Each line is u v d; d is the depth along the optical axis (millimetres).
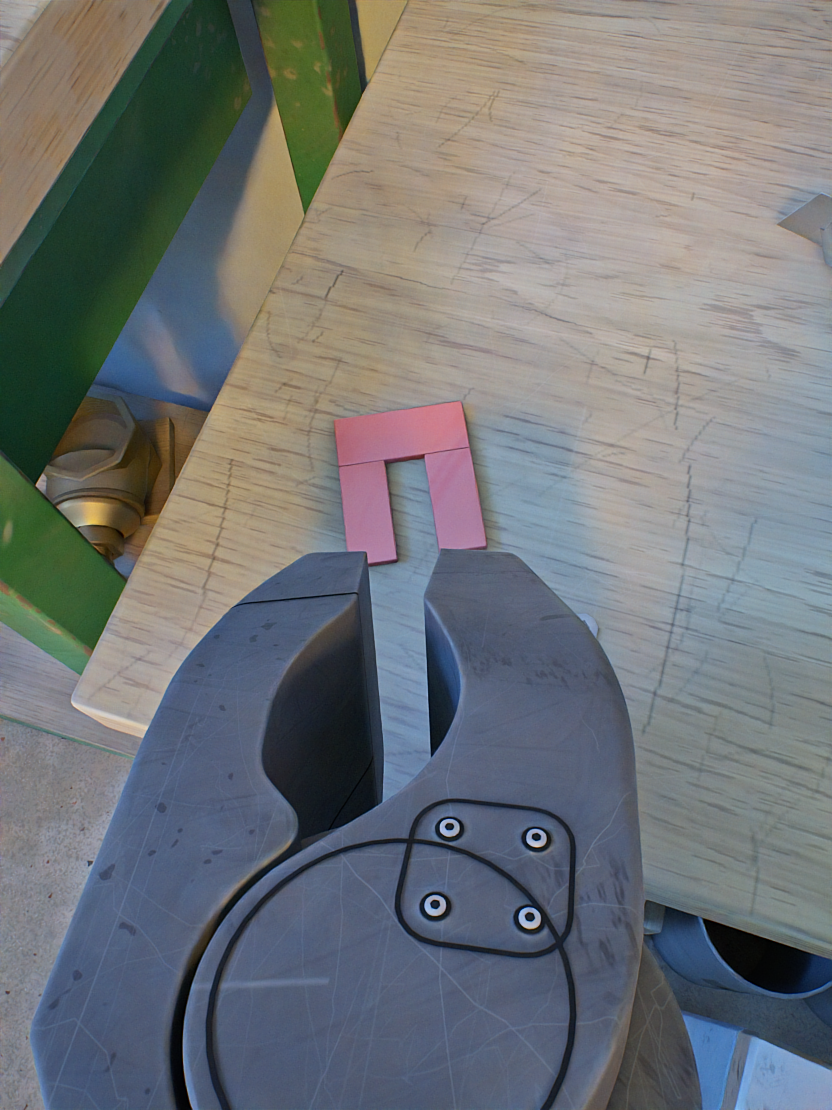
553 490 260
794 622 239
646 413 269
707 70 330
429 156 320
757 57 331
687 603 243
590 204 306
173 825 109
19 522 331
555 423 270
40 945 947
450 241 303
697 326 282
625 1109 93
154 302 930
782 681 232
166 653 246
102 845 107
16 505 327
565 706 125
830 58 328
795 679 232
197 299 901
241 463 270
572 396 273
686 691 233
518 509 258
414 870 103
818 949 216
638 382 274
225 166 718
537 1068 84
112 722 247
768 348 277
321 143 544
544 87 331
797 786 221
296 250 305
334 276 299
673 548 250
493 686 129
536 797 111
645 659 237
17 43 236
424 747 231
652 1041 99
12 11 240
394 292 295
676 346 279
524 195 309
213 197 755
